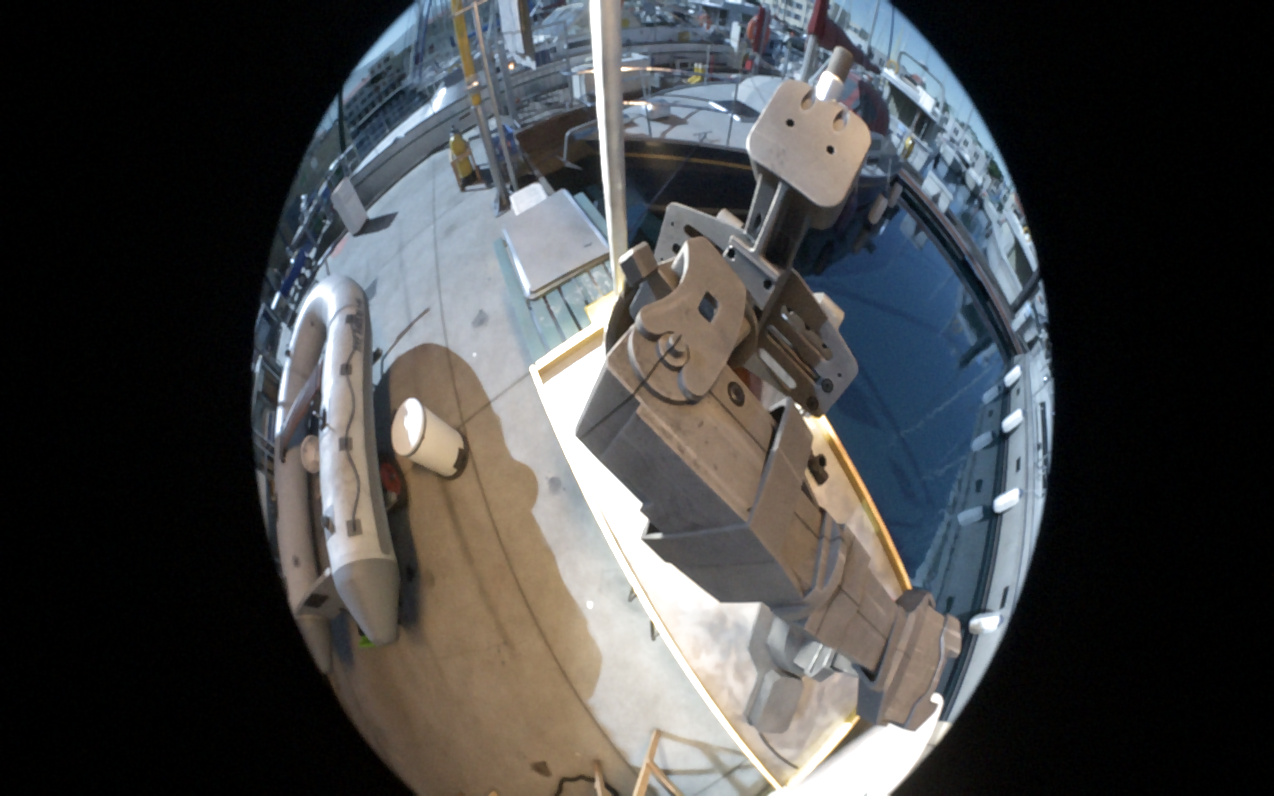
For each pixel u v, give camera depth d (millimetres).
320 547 781
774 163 92
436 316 1849
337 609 642
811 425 640
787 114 84
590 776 883
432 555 1267
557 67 3599
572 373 667
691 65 4594
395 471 1314
